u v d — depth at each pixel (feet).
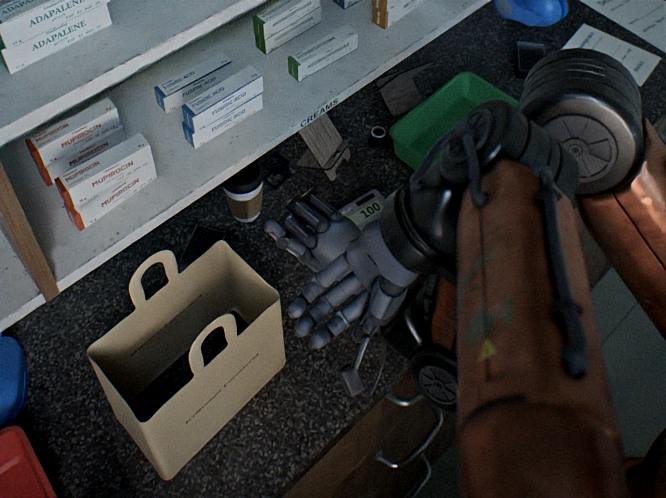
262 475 2.940
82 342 3.375
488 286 1.258
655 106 4.403
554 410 0.986
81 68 2.241
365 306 1.958
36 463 2.817
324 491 3.594
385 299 1.822
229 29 3.551
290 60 3.234
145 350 3.076
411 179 1.700
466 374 1.160
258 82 3.035
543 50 4.714
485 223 1.390
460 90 4.434
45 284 2.506
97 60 2.267
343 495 3.884
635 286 1.939
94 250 2.639
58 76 2.217
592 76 1.845
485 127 1.572
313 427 3.073
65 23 2.271
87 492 2.909
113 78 2.255
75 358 3.319
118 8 2.460
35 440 3.060
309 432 3.059
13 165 2.944
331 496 3.729
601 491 0.931
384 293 1.821
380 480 4.300
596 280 6.086
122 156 2.710
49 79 2.208
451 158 1.608
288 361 3.287
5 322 2.464
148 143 2.756
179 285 3.037
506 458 0.965
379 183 4.019
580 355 1.063
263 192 3.991
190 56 3.411
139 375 3.133
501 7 4.956
